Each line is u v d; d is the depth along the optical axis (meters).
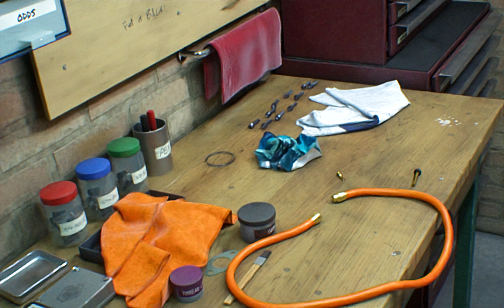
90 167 1.254
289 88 1.799
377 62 1.739
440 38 1.883
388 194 1.255
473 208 1.690
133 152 1.318
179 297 1.039
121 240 1.148
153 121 1.410
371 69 1.746
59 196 1.166
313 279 1.061
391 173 1.336
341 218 1.209
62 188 1.191
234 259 1.105
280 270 1.090
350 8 1.710
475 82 2.013
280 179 1.359
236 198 1.309
